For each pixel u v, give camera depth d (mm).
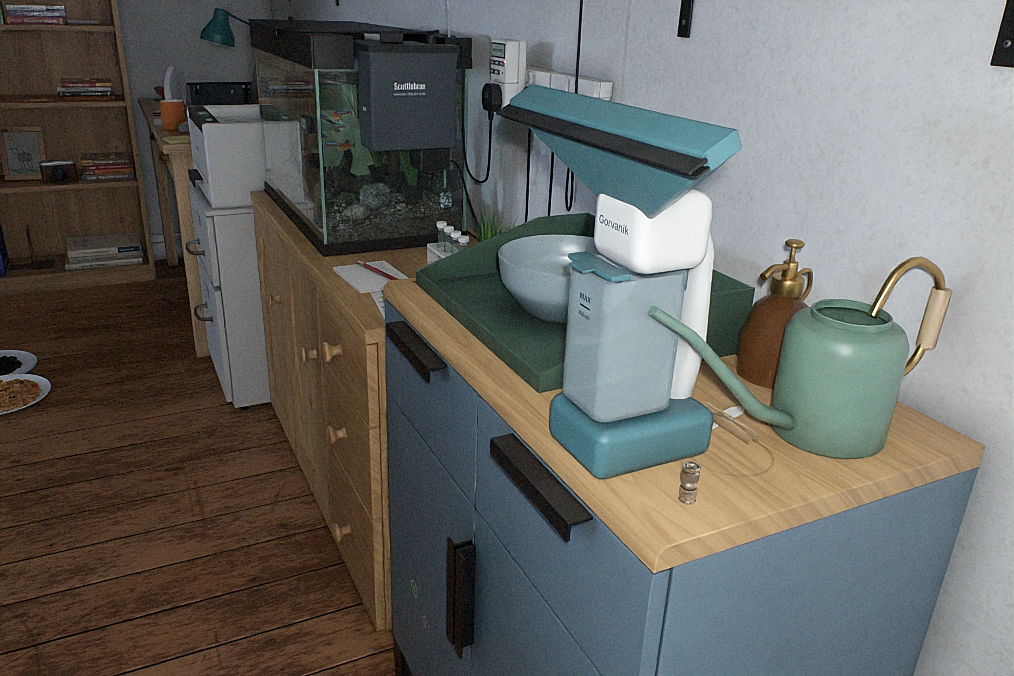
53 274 3279
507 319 1042
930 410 860
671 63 1161
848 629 800
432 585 1176
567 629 791
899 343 720
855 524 734
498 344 933
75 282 3345
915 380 871
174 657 1532
